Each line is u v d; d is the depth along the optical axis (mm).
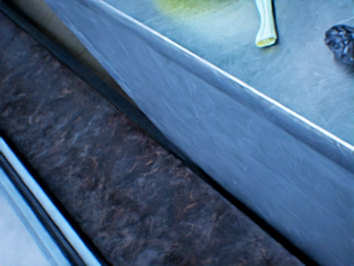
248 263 956
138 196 1154
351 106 366
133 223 1121
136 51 649
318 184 488
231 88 447
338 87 379
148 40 541
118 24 592
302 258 1023
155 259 1049
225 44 455
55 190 1281
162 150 1192
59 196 1264
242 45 445
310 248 843
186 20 495
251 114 474
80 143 1329
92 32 793
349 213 490
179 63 518
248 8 466
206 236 1024
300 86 395
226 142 677
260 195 806
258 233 978
